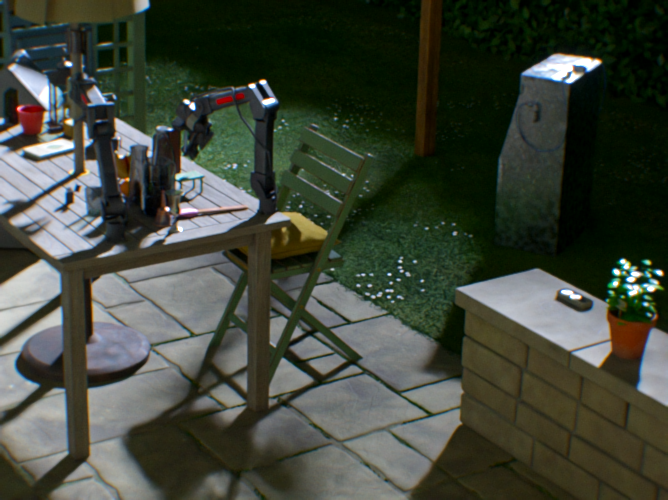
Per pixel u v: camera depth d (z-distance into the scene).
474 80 9.881
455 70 10.111
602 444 4.817
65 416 5.436
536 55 10.185
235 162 8.171
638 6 9.465
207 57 10.273
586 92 6.954
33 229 5.084
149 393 5.627
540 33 10.089
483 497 4.994
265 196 5.232
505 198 7.048
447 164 8.241
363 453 5.251
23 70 6.735
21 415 5.431
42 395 5.585
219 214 5.268
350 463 5.183
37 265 6.755
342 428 5.417
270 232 5.291
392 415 5.519
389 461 5.203
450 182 7.961
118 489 4.977
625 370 4.705
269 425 5.421
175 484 5.017
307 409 5.545
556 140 6.835
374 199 7.686
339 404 5.589
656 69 9.331
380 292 6.566
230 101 5.213
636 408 4.637
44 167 5.693
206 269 6.765
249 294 5.383
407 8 11.617
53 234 5.047
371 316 6.335
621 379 4.645
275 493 4.983
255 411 5.509
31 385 5.657
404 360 5.950
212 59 10.195
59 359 5.748
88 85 5.190
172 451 5.224
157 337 6.084
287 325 5.669
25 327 6.136
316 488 5.021
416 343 6.100
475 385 5.345
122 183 5.381
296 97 9.389
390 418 5.497
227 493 4.973
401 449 5.283
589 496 4.915
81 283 4.937
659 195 7.869
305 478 5.080
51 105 6.136
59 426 5.365
